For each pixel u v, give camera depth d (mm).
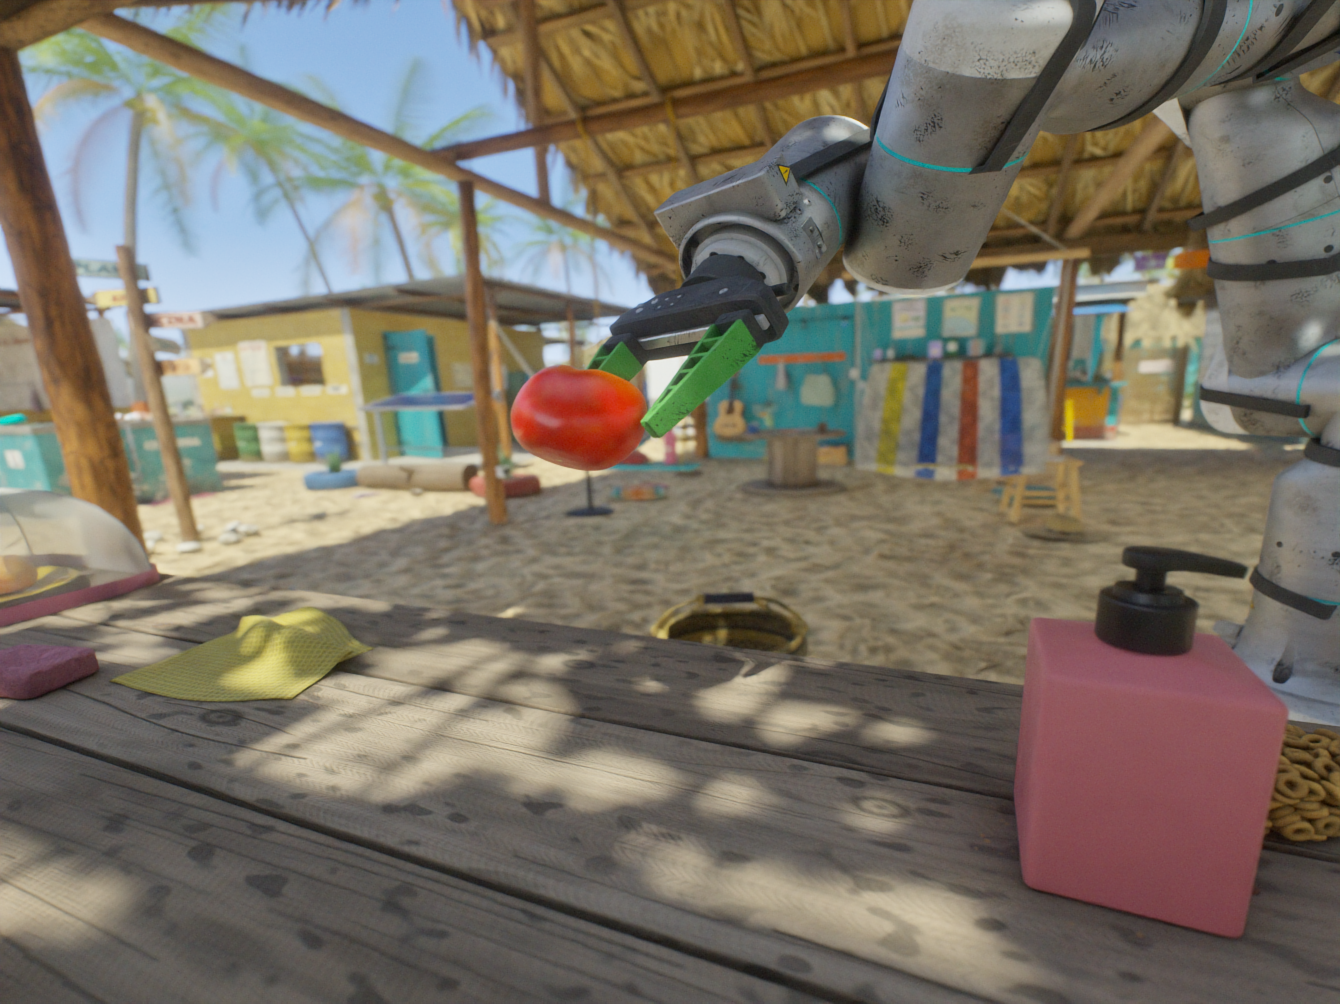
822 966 256
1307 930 265
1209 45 416
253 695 504
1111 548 3230
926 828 333
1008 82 362
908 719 440
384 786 383
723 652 561
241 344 9185
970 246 472
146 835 347
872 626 2291
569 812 354
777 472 5227
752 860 314
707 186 443
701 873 307
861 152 491
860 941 267
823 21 4387
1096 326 9646
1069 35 344
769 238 438
